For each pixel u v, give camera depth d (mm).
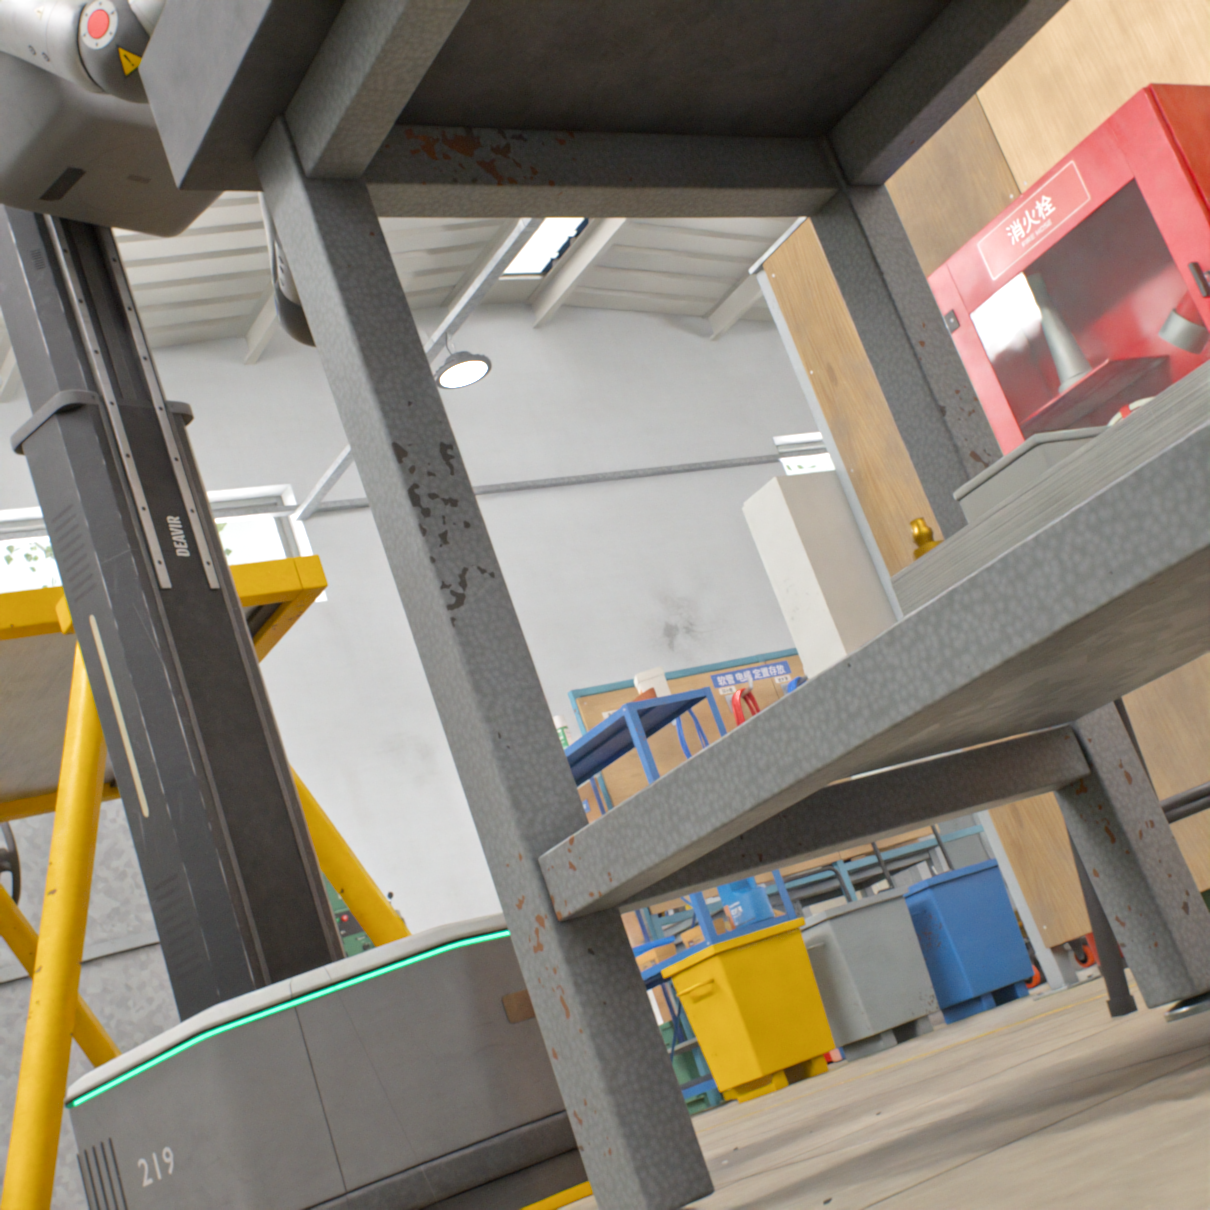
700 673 8565
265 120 1181
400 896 9701
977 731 1195
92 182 1827
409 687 10278
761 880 8195
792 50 1328
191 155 1197
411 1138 1379
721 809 891
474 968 1429
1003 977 5745
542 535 11237
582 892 1004
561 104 1285
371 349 1136
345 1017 1403
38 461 1821
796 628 4490
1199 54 3594
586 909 1016
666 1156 1003
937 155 4174
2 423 9696
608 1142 1005
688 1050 7596
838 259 1465
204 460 10225
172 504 1832
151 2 1501
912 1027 5544
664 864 950
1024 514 818
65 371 1830
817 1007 5321
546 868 1032
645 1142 1000
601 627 11169
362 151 1160
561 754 1080
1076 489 793
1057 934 4170
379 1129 1379
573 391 11881
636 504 11745
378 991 1410
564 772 1075
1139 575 667
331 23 1112
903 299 1428
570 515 11421
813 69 1364
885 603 4494
